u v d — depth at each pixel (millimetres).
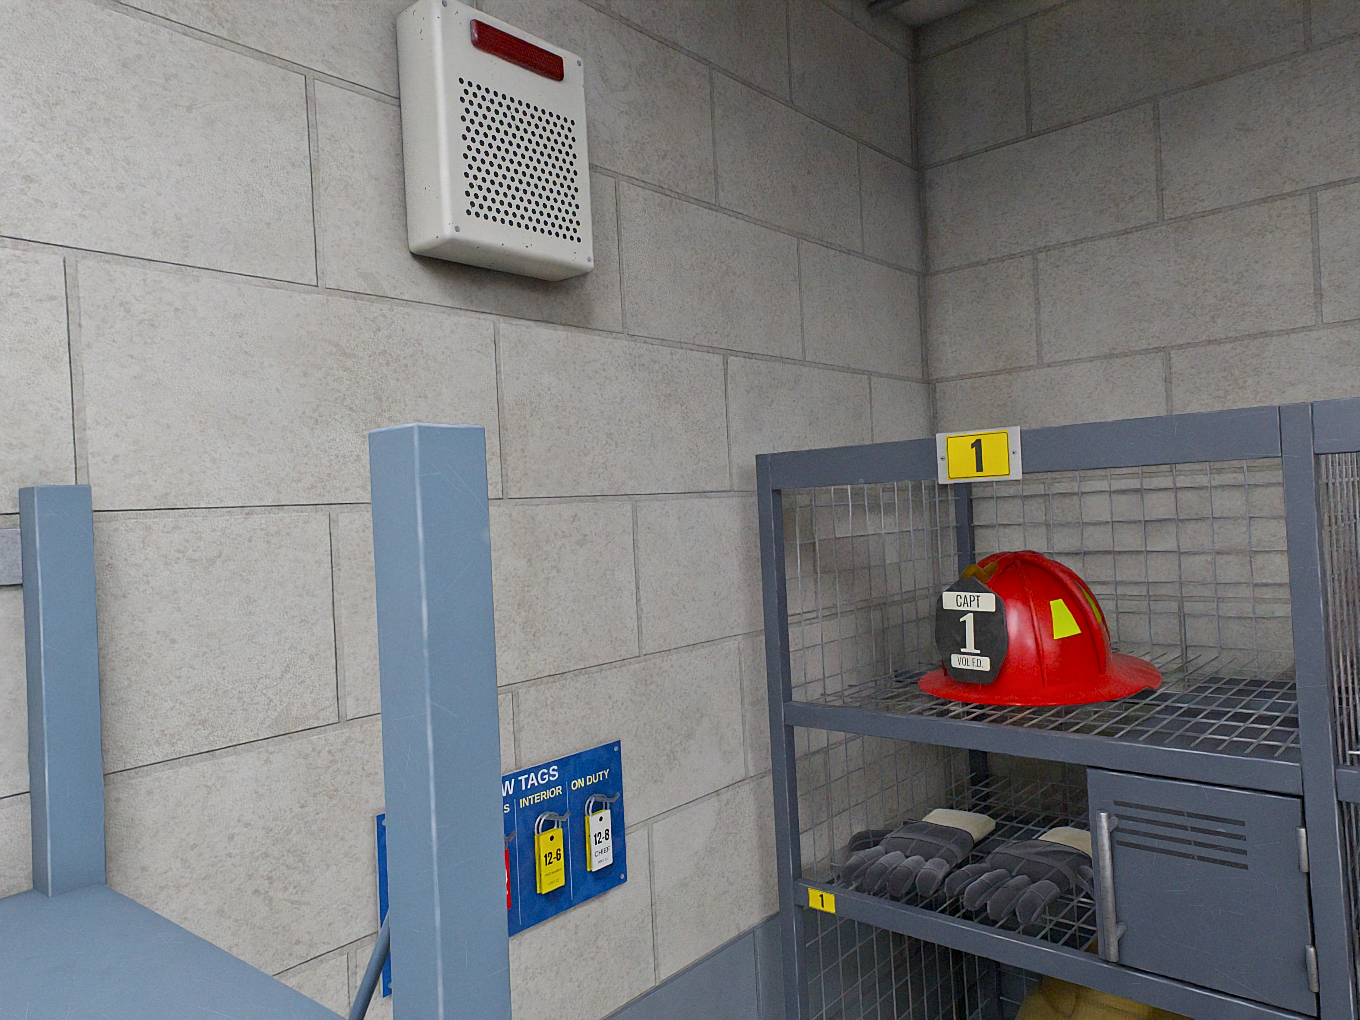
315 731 879
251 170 858
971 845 1362
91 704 712
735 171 1402
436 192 934
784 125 1504
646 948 1192
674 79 1306
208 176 830
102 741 751
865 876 1265
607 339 1186
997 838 1444
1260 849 947
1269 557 1489
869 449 1206
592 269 1076
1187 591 1563
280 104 882
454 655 398
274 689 852
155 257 795
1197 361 1545
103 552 756
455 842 395
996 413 1759
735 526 1365
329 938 882
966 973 1830
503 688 1042
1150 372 1590
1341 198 1421
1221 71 1516
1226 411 950
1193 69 1541
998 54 1742
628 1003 1164
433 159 936
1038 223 1702
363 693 917
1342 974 905
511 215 987
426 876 391
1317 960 917
